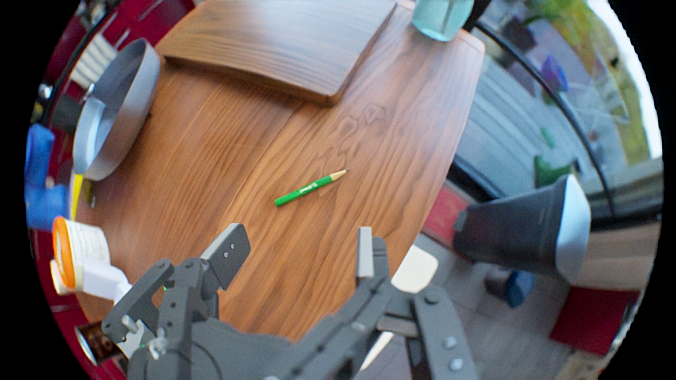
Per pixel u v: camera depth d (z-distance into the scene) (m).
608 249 0.318
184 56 0.200
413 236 0.201
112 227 0.171
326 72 0.201
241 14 0.219
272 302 0.180
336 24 0.218
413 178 0.212
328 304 0.184
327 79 0.200
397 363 0.822
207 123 0.209
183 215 0.188
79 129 0.115
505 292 0.708
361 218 0.202
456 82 0.242
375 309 0.057
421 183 0.212
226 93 0.218
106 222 0.170
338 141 0.214
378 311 0.056
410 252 0.504
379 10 0.231
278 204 0.193
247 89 0.220
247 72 0.199
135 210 0.182
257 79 0.208
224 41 0.206
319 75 0.200
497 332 0.866
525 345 0.832
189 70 0.223
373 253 0.090
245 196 0.198
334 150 0.212
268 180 0.202
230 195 0.197
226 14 0.219
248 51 0.203
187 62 0.210
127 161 0.192
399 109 0.226
